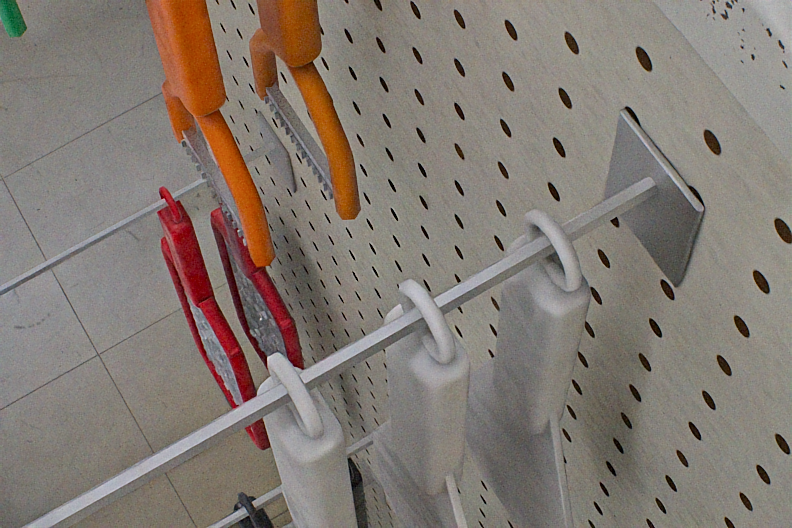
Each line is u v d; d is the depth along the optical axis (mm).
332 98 618
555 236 339
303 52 463
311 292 953
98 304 1886
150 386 1836
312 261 885
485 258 530
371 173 624
